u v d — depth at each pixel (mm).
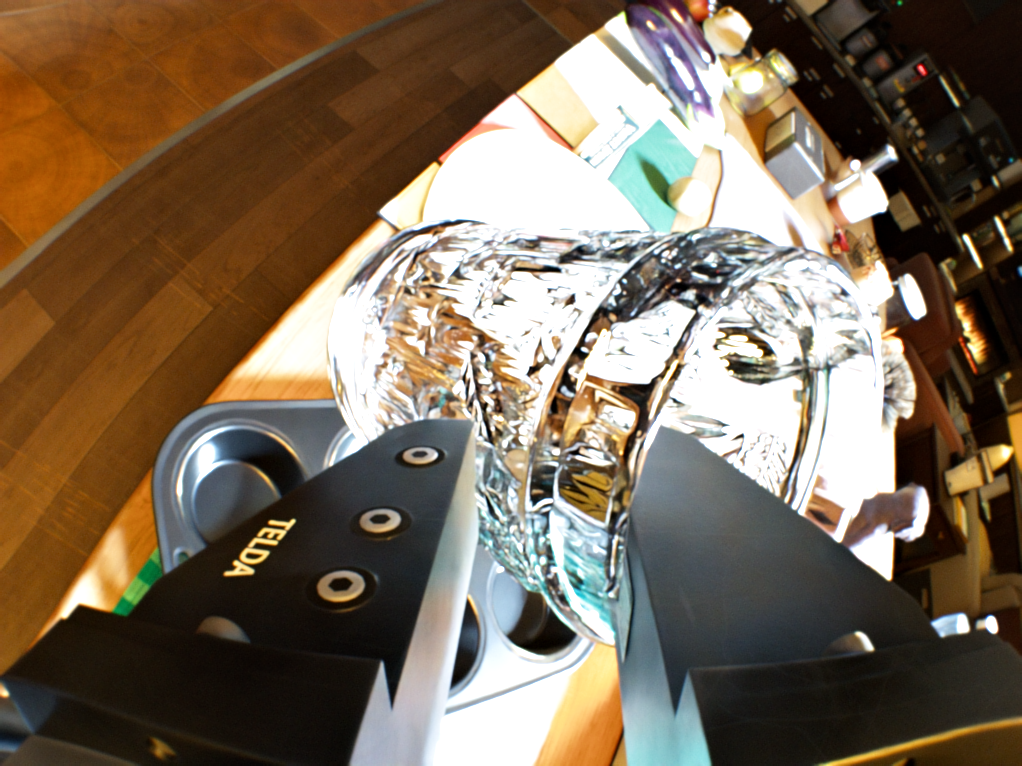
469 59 2177
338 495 87
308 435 315
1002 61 3000
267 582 66
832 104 3365
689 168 782
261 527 77
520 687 332
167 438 265
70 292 1042
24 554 822
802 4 3024
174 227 1251
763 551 74
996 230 3834
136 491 275
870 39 3169
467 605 338
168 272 1211
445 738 323
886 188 3580
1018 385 4506
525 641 380
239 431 295
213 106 1416
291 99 1590
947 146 3336
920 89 3278
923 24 3100
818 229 1052
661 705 54
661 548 75
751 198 879
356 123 1708
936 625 492
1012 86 3068
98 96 1193
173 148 1305
